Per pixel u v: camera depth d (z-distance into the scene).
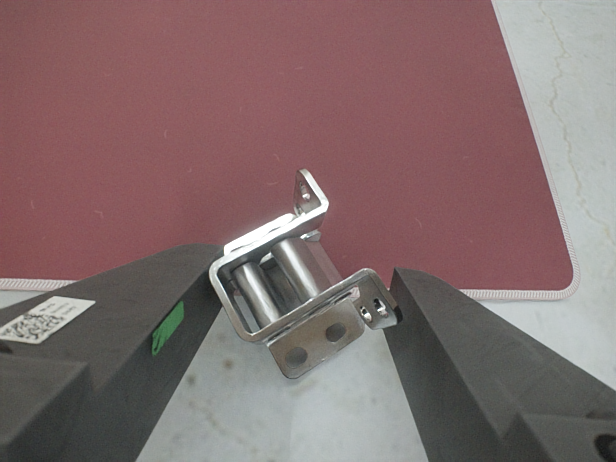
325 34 0.192
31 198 0.138
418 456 0.121
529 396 0.058
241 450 0.116
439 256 0.148
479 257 0.150
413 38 0.199
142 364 0.060
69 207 0.138
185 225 0.141
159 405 0.070
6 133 0.148
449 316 0.084
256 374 0.125
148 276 0.084
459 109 0.182
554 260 0.154
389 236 0.149
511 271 0.149
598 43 0.223
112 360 0.053
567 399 0.058
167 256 0.098
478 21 0.212
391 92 0.181
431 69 0.191
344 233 0.147
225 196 0.148
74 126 0.153
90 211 0.139
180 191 0.146
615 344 0.144
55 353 0.053
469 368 0.063
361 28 0.197
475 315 0.086
